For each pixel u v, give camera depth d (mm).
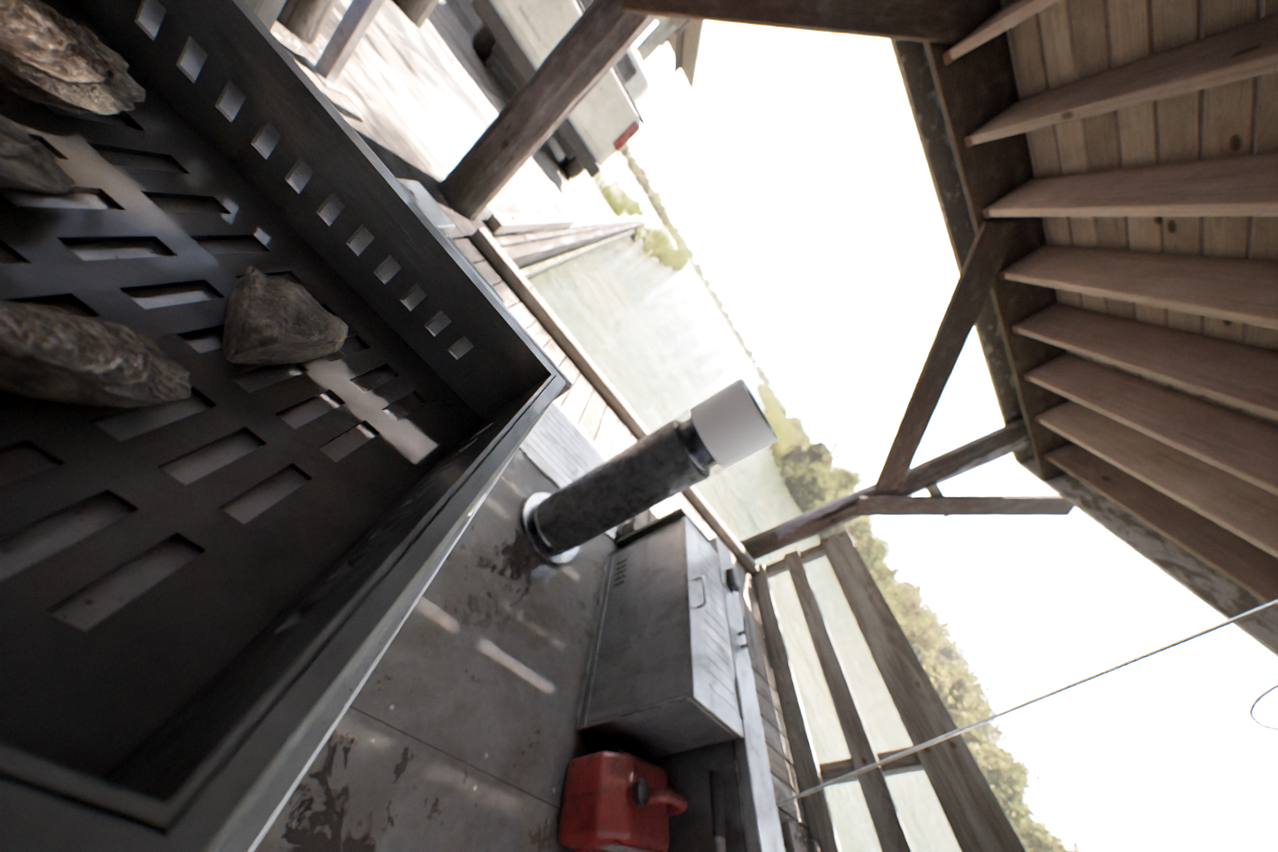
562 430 2052
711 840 1048
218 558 154
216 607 147
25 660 111
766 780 1141
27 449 132
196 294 198
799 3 1720
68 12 210
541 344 2370
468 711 980
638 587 1529
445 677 974
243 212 238
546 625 1324
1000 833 1742
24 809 66
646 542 1720
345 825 708
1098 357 1923
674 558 1521
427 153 2366
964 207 2307
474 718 983
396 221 260
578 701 1278
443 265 272
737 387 1181
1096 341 1970
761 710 2395
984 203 2084
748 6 1735
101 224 176
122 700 121
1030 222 2115
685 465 1235
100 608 129
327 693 105
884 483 3057
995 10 1713
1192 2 1201
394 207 256
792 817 2074
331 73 1825
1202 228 1489
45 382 128
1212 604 2052
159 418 164
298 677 101
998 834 1744
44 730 109
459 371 308
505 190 3259
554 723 1165
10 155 147
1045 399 2637
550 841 989
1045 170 1935
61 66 171
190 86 229
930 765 2031
